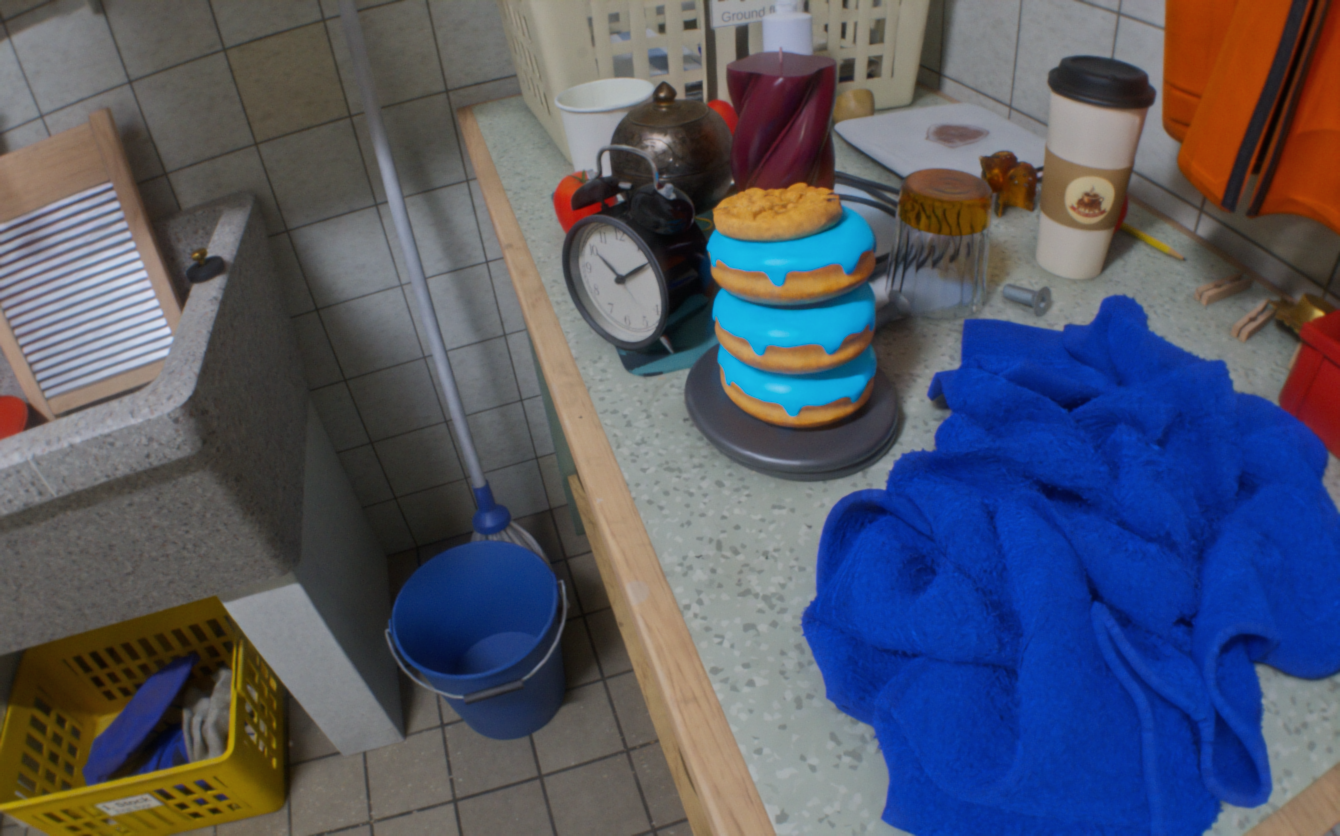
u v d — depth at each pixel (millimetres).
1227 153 409
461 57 1071
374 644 1307
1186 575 294
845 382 433
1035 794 255
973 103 909
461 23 1039
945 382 429
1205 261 591
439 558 1276
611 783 1218
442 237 1244
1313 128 377
